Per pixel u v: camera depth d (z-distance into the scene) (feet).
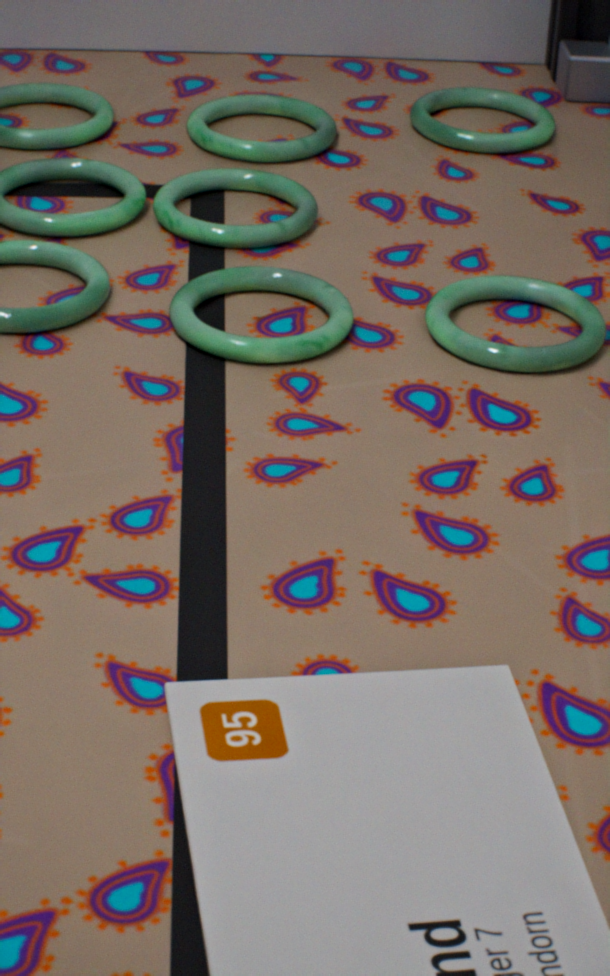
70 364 2.607
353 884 1.779
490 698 2.024
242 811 1.857
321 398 2.562
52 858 1.803
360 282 2.859
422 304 2.809
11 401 2.516
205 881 1.772
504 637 2.136
